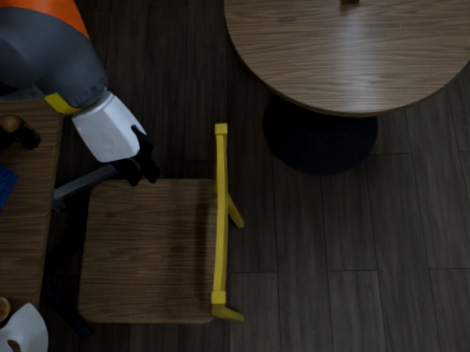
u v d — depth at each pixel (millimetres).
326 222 1785
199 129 1955
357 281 1704
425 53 1148
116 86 2054
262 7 1229
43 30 664
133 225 1364
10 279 1037
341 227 1774
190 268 1310
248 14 1225
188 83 2032
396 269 1708
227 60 2056
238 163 1891
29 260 1048
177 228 1352
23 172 1122
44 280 1723
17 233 1072
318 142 1864
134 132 799
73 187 1760
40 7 663
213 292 878
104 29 2161
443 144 1854
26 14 655
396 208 1783
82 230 1808
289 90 1142
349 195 1813
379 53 1158
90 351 1692
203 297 1281
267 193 1840
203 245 1329
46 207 1089
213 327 1688
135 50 2110
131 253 1337
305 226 1786
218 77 2031
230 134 1937
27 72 670
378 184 1819
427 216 1764
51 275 1758
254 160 1891
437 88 1114
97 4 2212
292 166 1858
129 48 2116
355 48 1167
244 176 1871
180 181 1399
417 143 1863
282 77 1155
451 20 1174
